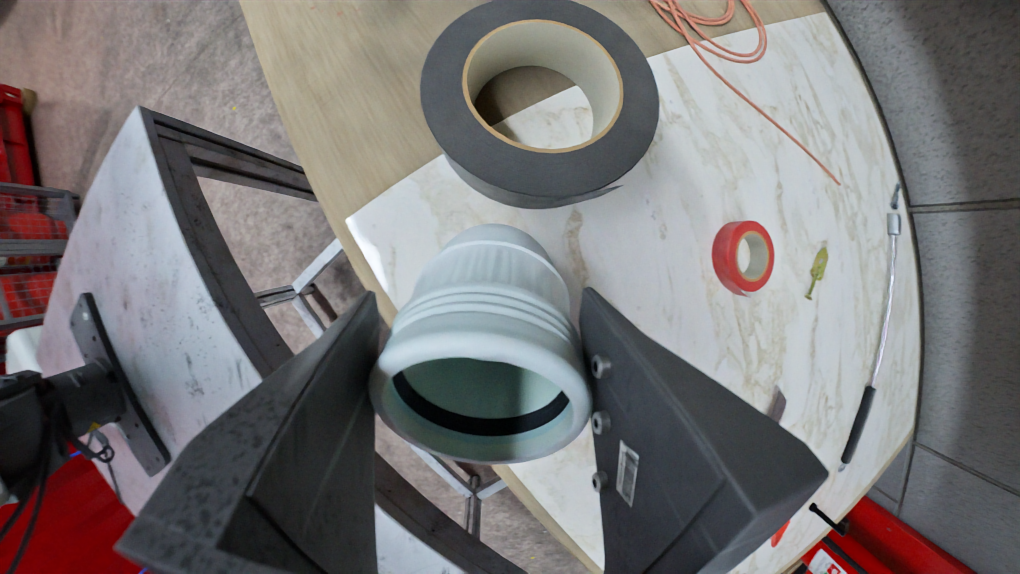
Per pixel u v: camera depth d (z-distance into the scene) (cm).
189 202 18.3
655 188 19.2
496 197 17.3
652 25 17.8
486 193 17.3
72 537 47.8
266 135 98.2
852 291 21.2
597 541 22.5
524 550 125.8
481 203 18.9
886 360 23.0
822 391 22.3
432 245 19.0
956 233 15.3
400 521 19.8
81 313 14.8
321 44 16.8
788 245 20.2
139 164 14.8
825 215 20.1
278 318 107.5
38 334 41.7
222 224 101.2
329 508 5.2
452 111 13.6
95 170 88.1
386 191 18.5
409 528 19.9
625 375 7.1
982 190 11.4
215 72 90.7
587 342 9.5
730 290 20.0
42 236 66.1
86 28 70.5
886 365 23.1
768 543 25.1
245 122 96.4
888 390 23.7
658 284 19.9
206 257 18.2
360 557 6.0
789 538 25.5
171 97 89.3
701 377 5.9
